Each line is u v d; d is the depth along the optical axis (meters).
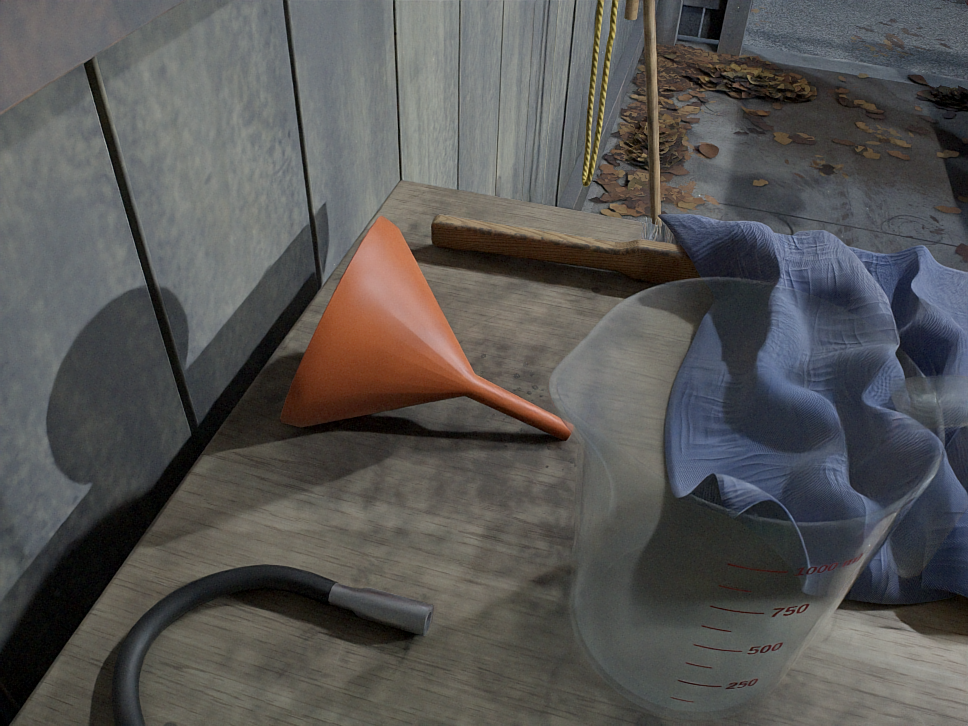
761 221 2.308
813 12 3.791
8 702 0.418
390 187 0.814
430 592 0.381
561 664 0.356
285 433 0.452
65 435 0.419
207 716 0.334
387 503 0.419
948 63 3.399
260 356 0.617
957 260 2.198
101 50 0.333
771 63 3.158
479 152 1.125
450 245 0.575
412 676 0.351
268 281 0.604
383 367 0.403
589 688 0.349
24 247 0.365
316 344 0.380
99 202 0.407
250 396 0.472
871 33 3.620
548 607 0.377
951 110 2.897
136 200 0.436
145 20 0.354
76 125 0.380
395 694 0.344
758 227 0.528
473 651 0.360
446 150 0.972
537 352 0.507
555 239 0.556
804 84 2.969
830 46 3.479
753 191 2.429
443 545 0.401
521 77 1.280
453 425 0.460
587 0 1.743
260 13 0.514
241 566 0.388
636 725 0.337
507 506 0.419
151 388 0.486
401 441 0.450
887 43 3.528
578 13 1.667
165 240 0.469
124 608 0.370
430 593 0.381
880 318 0.509
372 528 0.407
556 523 0.412
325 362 0.384
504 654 0.359
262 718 0.335
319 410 0.406
